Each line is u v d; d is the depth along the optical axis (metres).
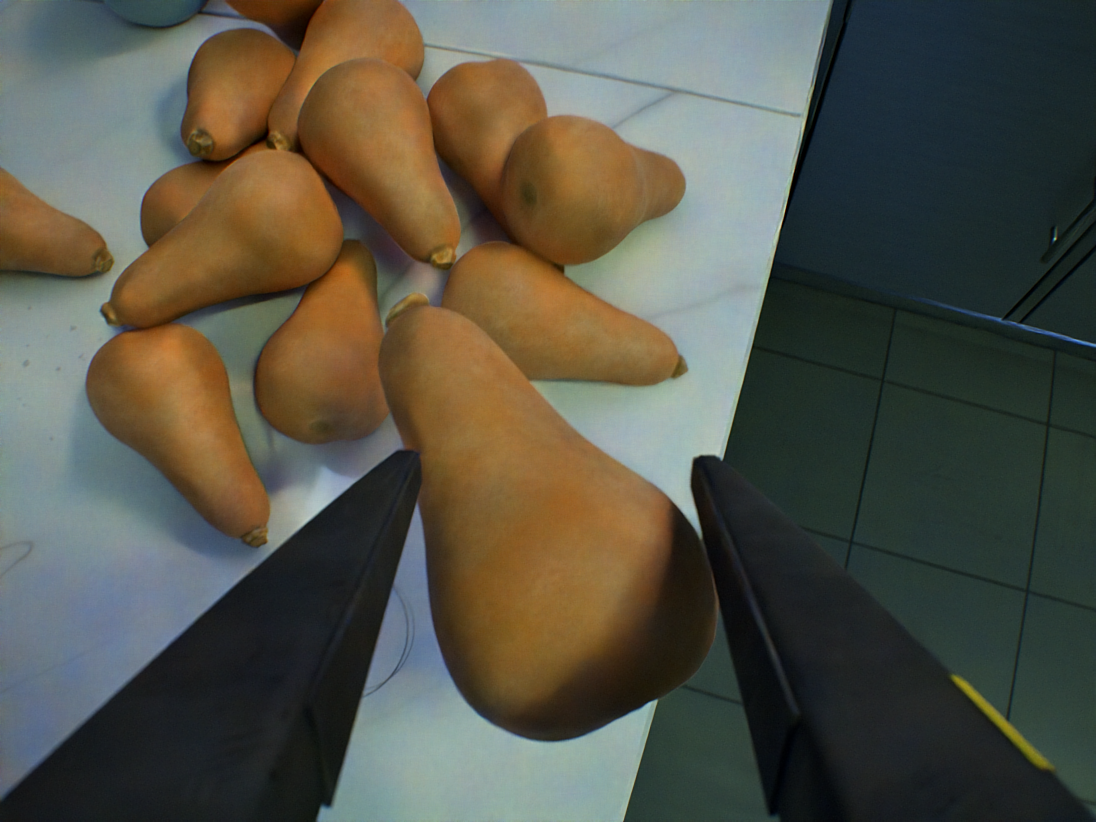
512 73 0.388
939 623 1.197
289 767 0.089
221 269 0.346
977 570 1.218
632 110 0.450
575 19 0.479
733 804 1.137
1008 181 0.944
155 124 0.481
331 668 0.104
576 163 0.328
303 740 0.095
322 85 0.361
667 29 0.470
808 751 0.091
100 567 0.384
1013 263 1.086
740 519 0.143
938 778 0.083
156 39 0.509
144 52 0.506
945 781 0.082
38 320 0.439
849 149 0.992
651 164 0.375
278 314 0.424
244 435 0.402
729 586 0.132
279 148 0.397
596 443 0.384
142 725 0.089
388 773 0.340
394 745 0.344
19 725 0.360
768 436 1.325
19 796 0.078
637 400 0.389
